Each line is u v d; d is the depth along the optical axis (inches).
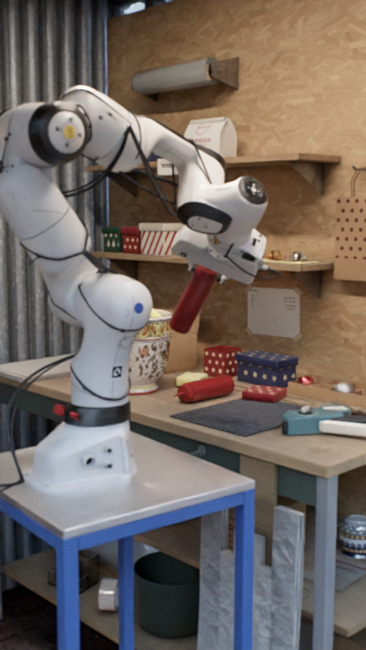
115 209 119.30
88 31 116.11
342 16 87.73
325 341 93.60
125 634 75.65
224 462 73.22
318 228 92.78
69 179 116.73
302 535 66.05
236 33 98.96
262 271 99.59
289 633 66.92
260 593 69.00
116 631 92.25
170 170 98.74
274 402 83.62
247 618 61.51
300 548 65.92
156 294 114.43
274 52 94.97
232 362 97.63
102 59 118.37
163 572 98.12
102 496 56.88
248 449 70.00
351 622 70.14
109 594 95.41
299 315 95.97
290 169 94.91
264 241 69.63
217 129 95.94
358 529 82.45
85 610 97.08
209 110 103.50
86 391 59.59
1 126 55.38
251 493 60.24
